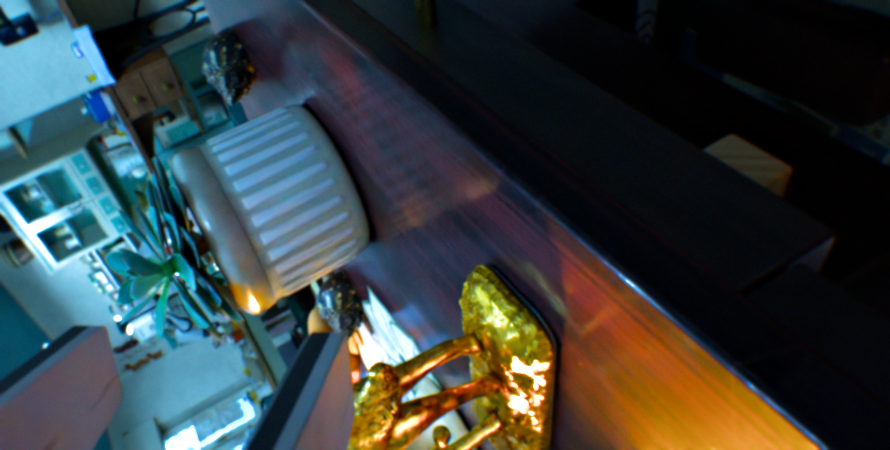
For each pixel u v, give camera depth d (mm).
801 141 368
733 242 195
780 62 542
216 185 401
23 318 5838
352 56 313
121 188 5752
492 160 233
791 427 154
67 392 136
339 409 129
